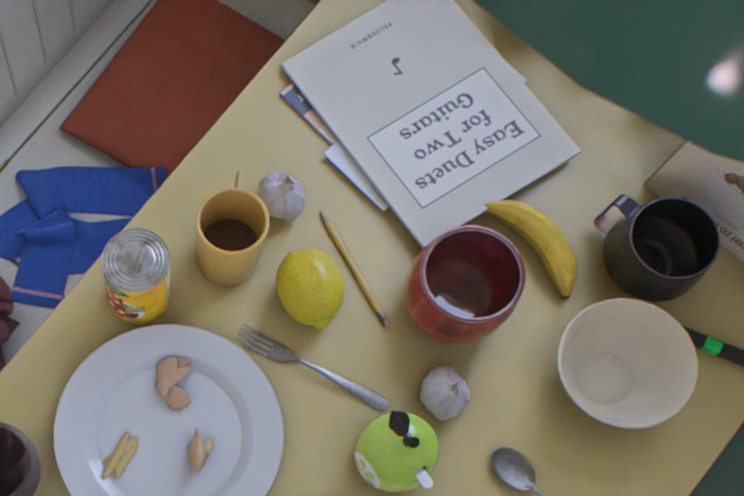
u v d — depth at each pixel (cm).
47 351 107.4
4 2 127.2
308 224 109.1
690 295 105.6
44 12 136.8
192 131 141.6
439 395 100.4
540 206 108.3
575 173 108.9
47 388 106.6
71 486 102.2
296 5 149.4
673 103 22.7
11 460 103.2
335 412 104.8
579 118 110.2
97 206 144.1
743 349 104.3
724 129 22.5
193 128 141.7
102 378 104.9
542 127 108.1
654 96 22.8
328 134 110.5
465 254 104.4
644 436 102.9
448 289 105.5
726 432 102.6
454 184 107.3
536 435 103.4
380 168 108.3
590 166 109.0
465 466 103.1
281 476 103.7
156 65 143.8
